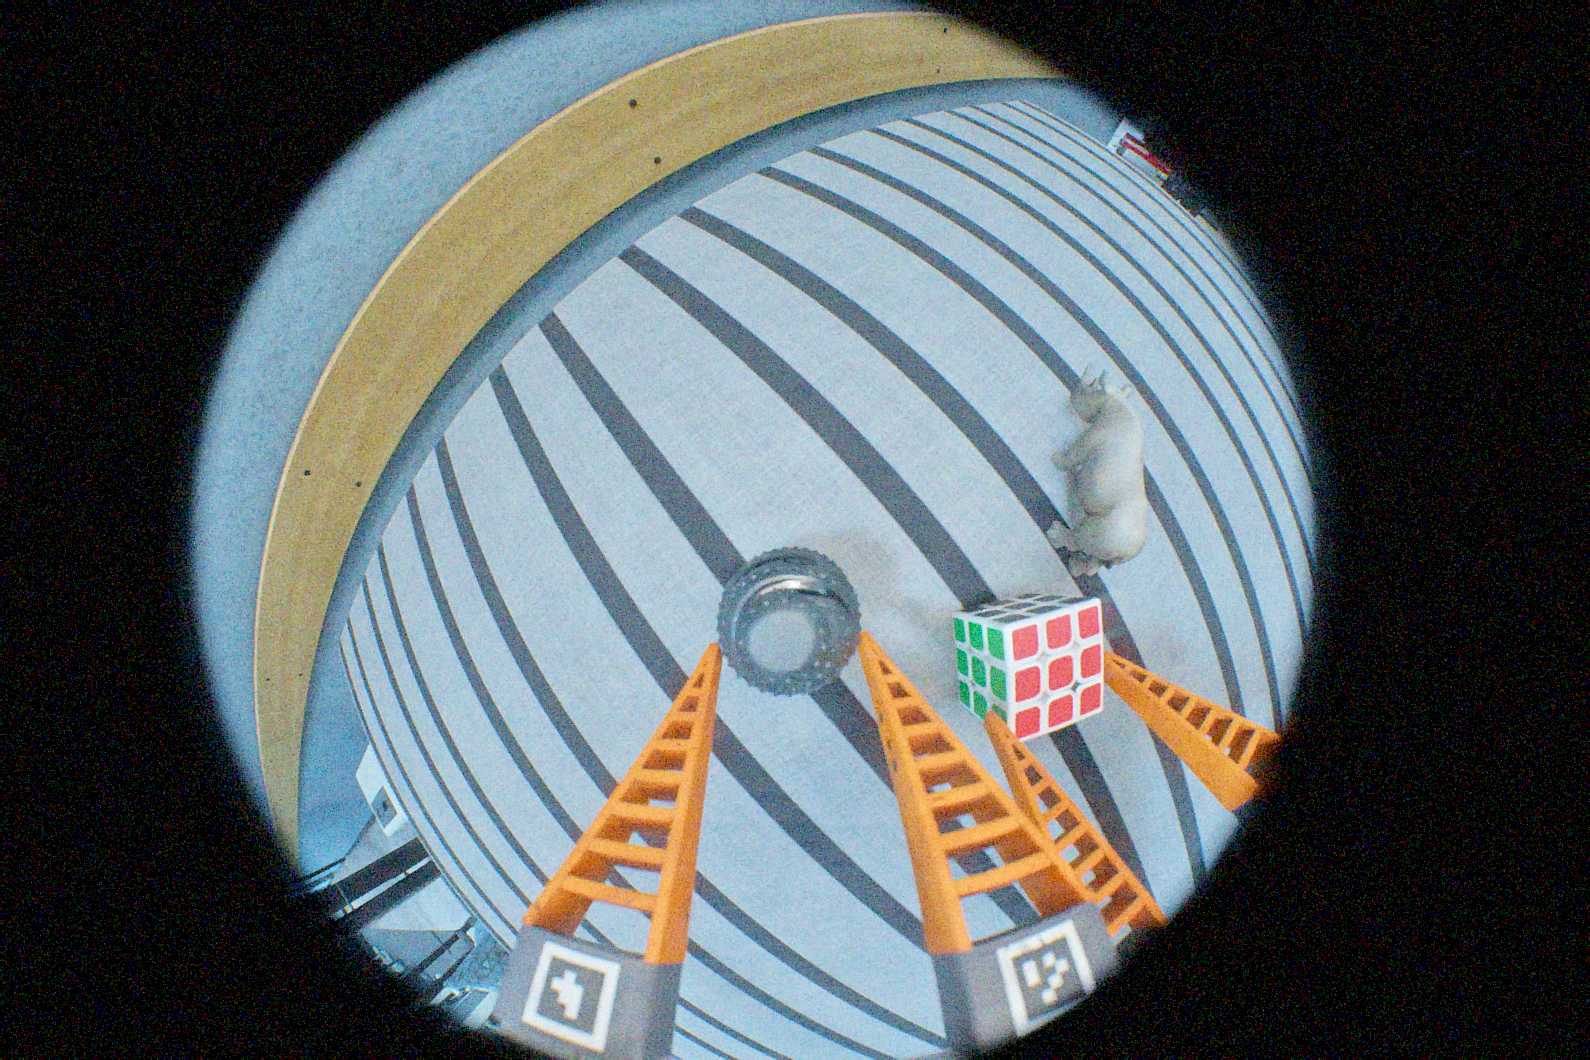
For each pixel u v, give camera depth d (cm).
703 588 19.1
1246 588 11.1
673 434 20.4
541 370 23.4
